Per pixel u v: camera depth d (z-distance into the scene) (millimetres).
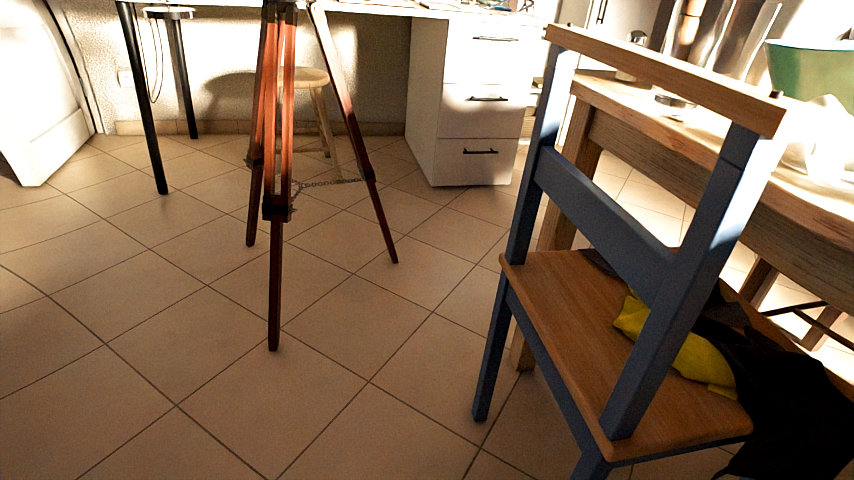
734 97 321
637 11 2243
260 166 1286
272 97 971
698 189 583
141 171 1910
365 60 2361
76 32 1970
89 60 2034
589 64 2336
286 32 938
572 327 655
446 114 1865
